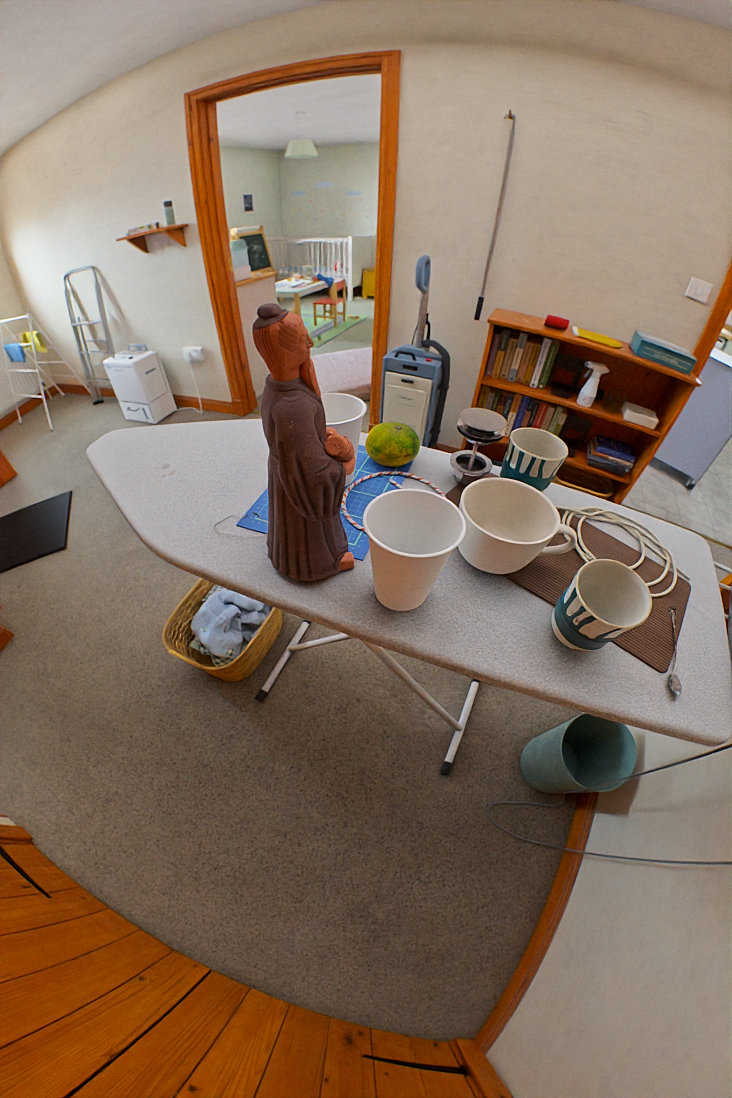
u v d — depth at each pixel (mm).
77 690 1157
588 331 1130
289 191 3794
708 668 355
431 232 1126
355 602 420
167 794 965
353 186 3546
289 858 869
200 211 1258
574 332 1091
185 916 725
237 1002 489
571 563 454
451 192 964
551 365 1244
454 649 384
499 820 935
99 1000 291
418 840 907
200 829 906
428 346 1373
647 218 752
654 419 1203
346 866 859
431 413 1529
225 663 1138
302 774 1033
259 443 617
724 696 330
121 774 988
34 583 1452
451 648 384
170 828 898
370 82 1098
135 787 967
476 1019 508
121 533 1650
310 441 277
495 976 610
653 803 648
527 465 455
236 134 2174
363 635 402
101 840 841
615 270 970
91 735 1059
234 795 981
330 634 1344
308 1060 311
